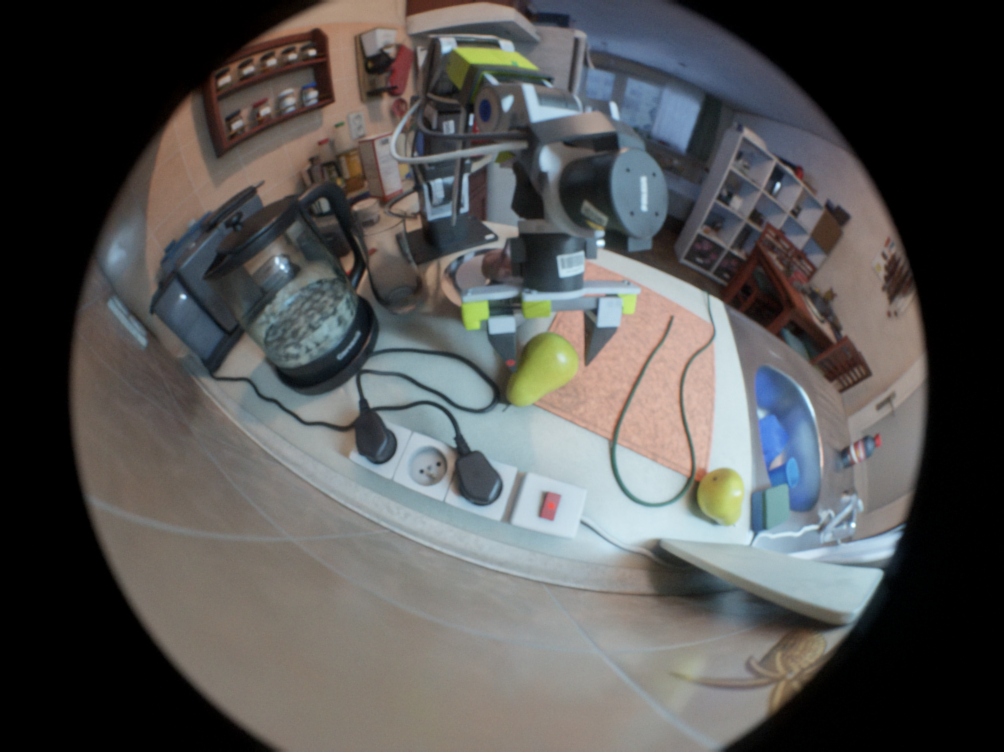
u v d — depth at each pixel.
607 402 0.314
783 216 0.937
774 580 0.075
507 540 0.242
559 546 0.239
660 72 1.396
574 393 0.318
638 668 0.050
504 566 0.211
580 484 0.271
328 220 0.417
